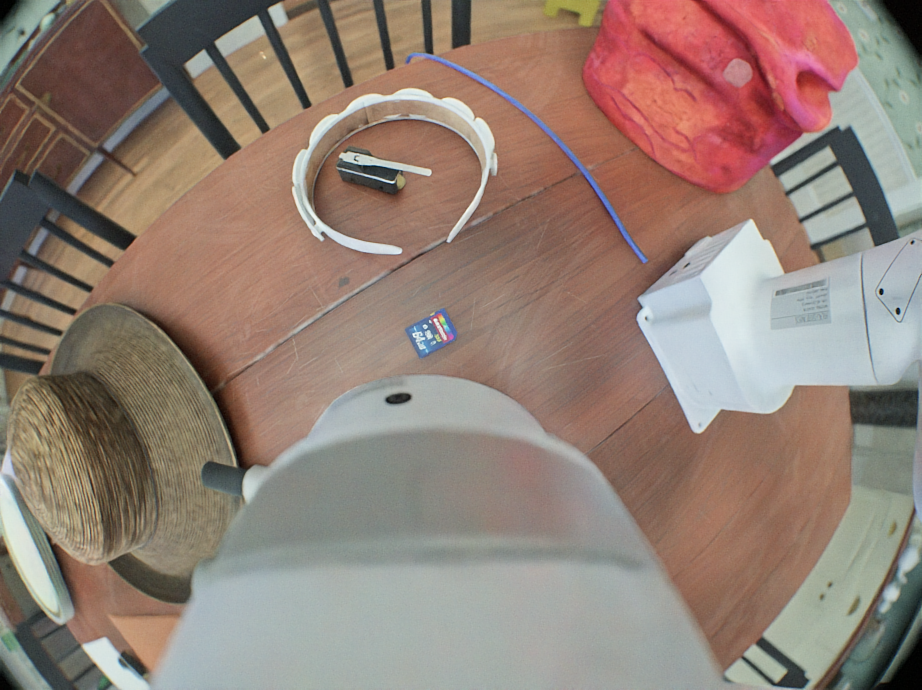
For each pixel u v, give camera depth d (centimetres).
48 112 30.7
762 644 28.2
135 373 19.3
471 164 24.4
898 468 59.0
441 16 109.0
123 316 21.2
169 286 22.2
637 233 25.0
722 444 24.3
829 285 9.9
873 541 40.7
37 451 8.9
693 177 24.9
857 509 63.3
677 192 25.7
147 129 96.7
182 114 98.3
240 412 22.1
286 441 22.2
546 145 25.0
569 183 24.9
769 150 17.5
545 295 24.0
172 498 18.0
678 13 11.4
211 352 22.2
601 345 24.1
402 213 23.8
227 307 22.5
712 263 17.2
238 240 22.9
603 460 23.5
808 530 24.8
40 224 16.1
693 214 25.7
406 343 23.2
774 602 23.8
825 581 54.3
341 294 23.1
